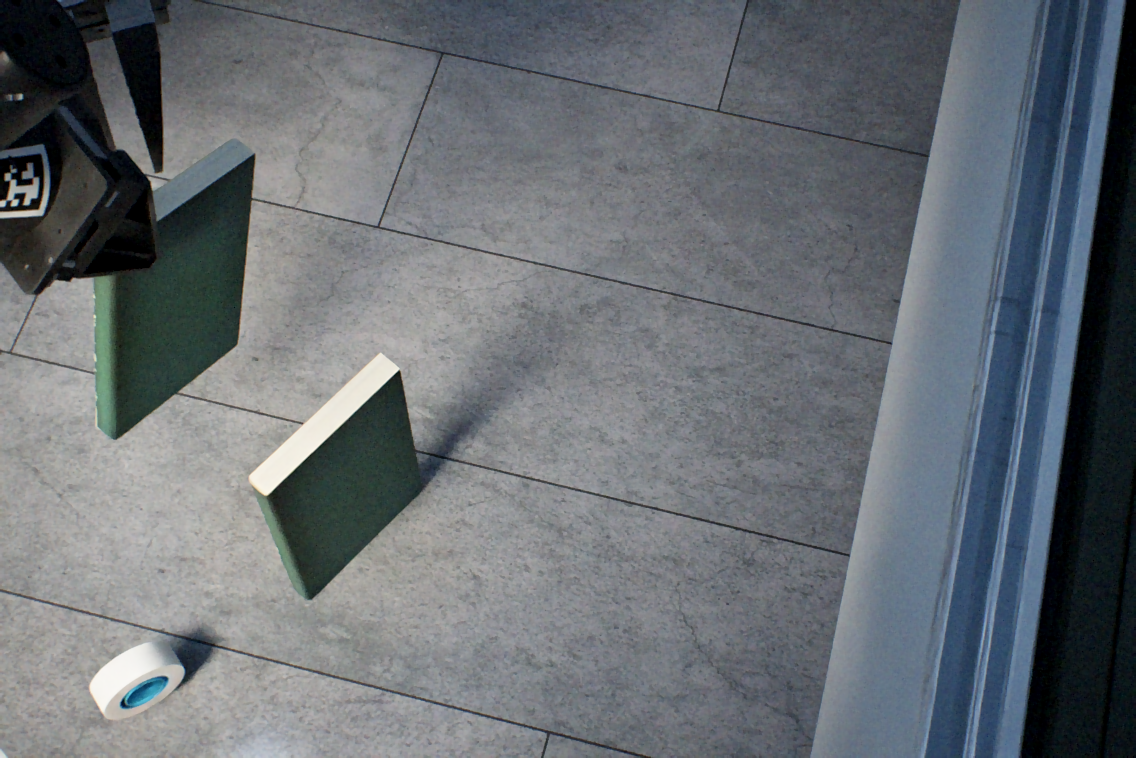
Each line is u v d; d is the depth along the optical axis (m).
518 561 1.146
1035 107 0.541
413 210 1.276
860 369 1.215
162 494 1.168
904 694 0.673
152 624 1.125
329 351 1.220
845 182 1.289
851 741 0.842
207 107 1.319
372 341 1.224
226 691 1.104
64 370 1.212
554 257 1.257
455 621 1.127
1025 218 0.521
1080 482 0.884
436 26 1.357
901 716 0.666
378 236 1.265
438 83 1.331
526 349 1.222
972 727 0.449
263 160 1.296
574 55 1.344
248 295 1.241
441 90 1.328
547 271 1.252
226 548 1.150
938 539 0.680
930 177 1.232
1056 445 0.486
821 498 1.169
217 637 1.121
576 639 1.121
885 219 1.274
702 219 1.273
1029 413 0.490
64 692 1.103
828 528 1.158
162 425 1.192
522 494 1.169
